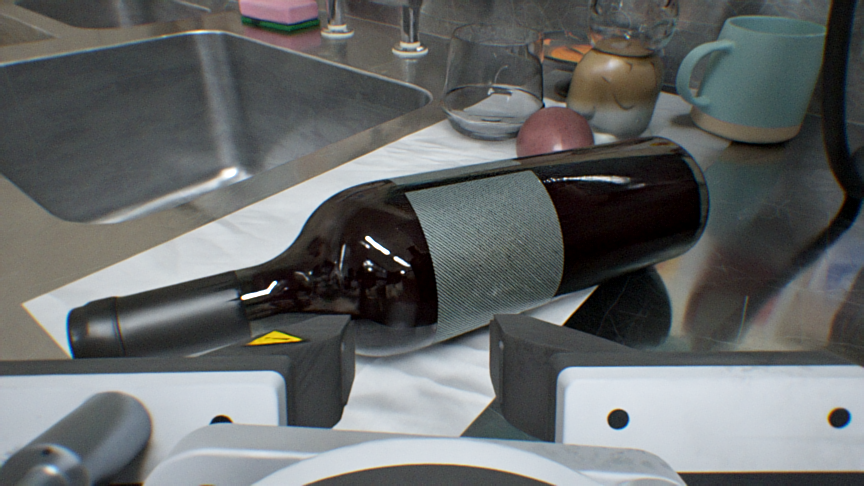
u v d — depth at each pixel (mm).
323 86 732
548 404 79
